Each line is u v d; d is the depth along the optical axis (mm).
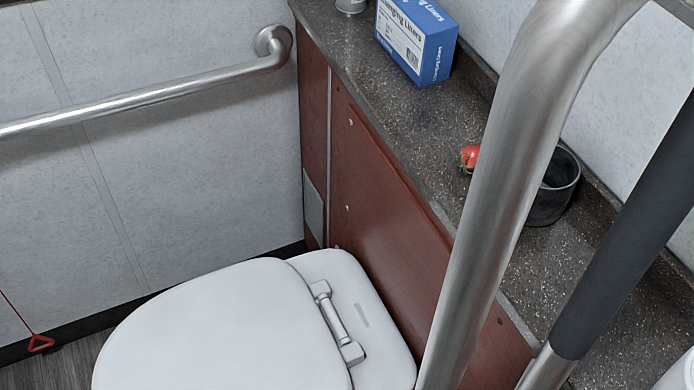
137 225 1397
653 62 659
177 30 1091
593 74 744
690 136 351
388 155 964
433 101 947
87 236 1354
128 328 1108
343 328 1132
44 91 1066
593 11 218
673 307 723
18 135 1015
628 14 222
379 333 1163
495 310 795
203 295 1153
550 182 824
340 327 1130
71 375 1542
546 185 830
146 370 1054
